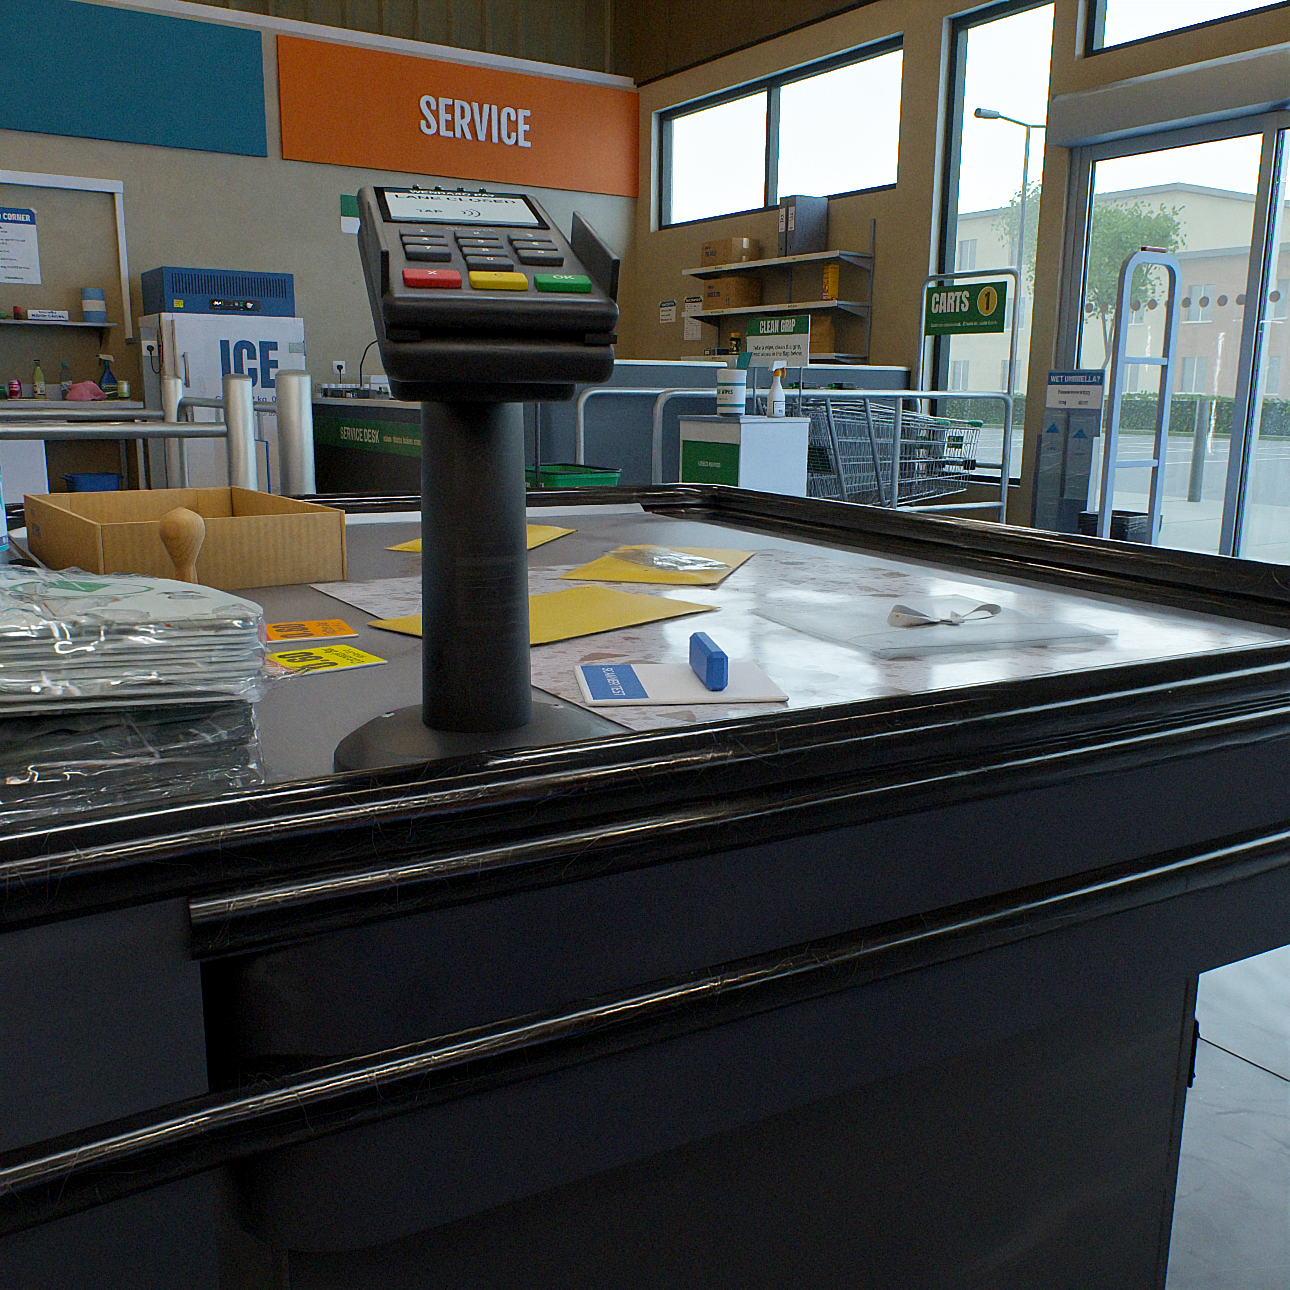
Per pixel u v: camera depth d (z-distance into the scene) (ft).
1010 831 1.899
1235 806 2.169
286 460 8.832
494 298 1.365
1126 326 16.500
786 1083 1.790
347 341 27.229
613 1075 1.636
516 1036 1.509
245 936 1.319
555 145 29.015
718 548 4.246
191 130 24.667
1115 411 16.685
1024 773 1.858
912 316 23.171
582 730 1.743
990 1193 2.368
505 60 28.119
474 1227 1.713
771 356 16.614
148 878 1.247
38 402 22.245
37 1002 1.236
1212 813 2.140
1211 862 2.122
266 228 25.875
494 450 1.625
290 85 25.545
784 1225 2.062
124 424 7.911
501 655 1.678
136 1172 1.293
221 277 23.549
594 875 1.531
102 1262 1.336
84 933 1.249
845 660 2.502
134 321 24.797
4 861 1.180
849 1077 1.850
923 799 1.769
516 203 1.760
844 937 1.761
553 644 2.625
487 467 1.625
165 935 1.295
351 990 1.415
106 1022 1.277
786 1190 2.050
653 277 30.282
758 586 3.420
